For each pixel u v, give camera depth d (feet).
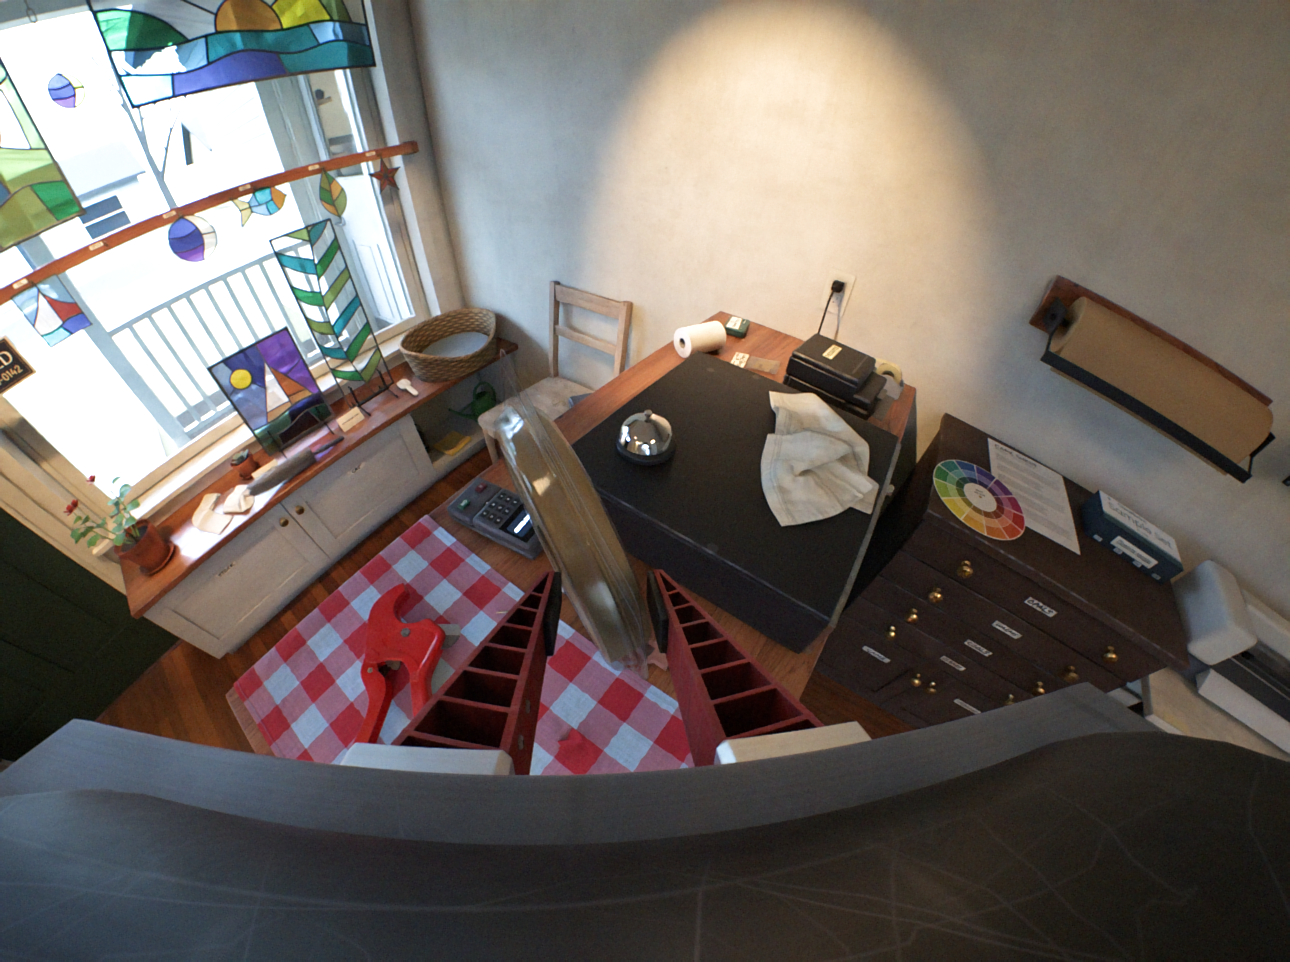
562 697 1.517
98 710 3.255
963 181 2.008
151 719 3.463
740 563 1.521
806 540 1.603
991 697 3.012
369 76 3.207
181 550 3.300
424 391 5.103
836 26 1.744
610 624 0.428
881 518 4.056
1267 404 1.425
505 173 3.946
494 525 1.892
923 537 2.544
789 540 1.599
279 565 4.274
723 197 3.027
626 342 4.621
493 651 0.274
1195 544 2.217
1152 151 1.232
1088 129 1.381
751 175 2.779
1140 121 1.181
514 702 0.217
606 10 2.270
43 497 2.288
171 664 3.945
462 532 1.985
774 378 3.032
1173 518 2.266
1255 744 1.581
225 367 3.237
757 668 0.259
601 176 3.443
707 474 1.805
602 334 4.899
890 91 1.876
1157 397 1.693
